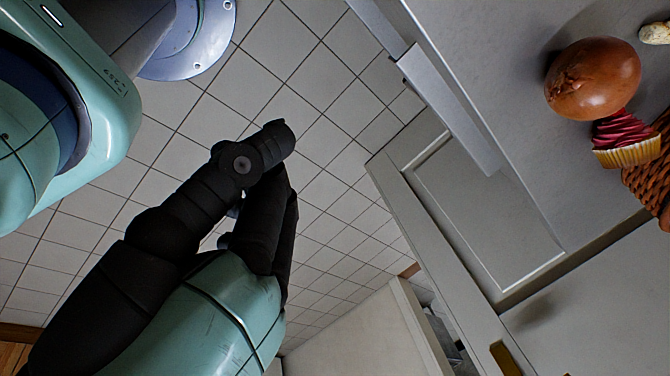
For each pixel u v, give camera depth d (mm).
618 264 660
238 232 106
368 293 2316
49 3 265
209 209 97
